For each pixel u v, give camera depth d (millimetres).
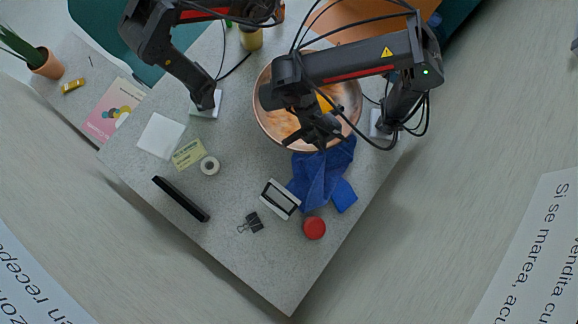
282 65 527
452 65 1238
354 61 473
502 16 927
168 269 635
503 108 544
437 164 701
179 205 822
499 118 536
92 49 1247
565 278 215
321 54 502
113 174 1037
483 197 431
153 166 845
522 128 438
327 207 825
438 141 801
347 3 1254
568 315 186
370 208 1011
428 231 530
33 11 1816
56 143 855
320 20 1281
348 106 804
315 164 785
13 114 768
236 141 863
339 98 810
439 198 575
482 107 650
